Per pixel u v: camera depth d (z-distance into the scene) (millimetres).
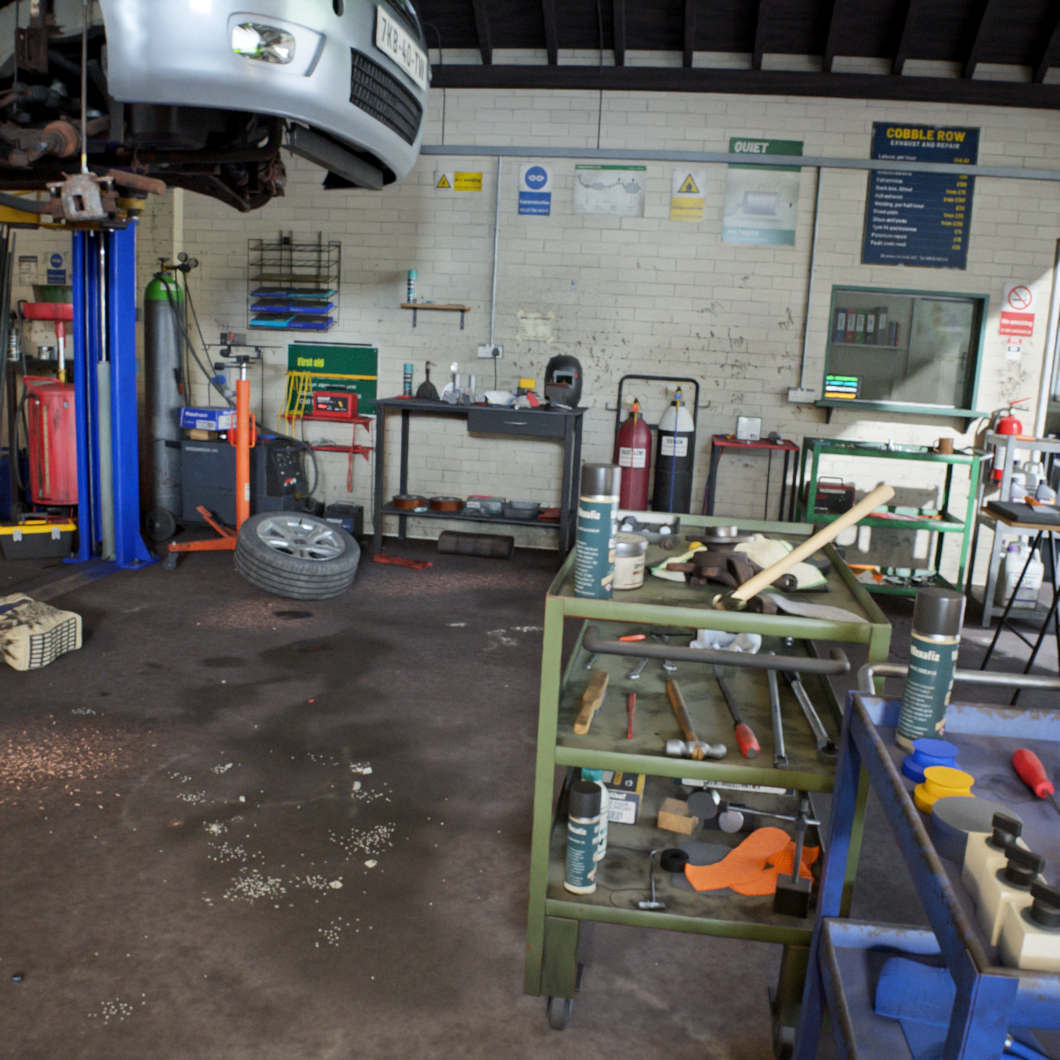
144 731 2970
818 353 5526
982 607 4735
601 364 5728
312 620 4242
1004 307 5316
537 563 5580
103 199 2530
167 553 5324
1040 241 5224
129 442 4933
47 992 1751
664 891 1717
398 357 5907
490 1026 1759
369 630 4147
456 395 5367
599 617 1516
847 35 5082
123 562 4967
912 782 1068
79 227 4523
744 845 1885
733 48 5267
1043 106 5033
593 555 1548
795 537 2286
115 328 4727
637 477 5465
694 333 5613
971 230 5272
